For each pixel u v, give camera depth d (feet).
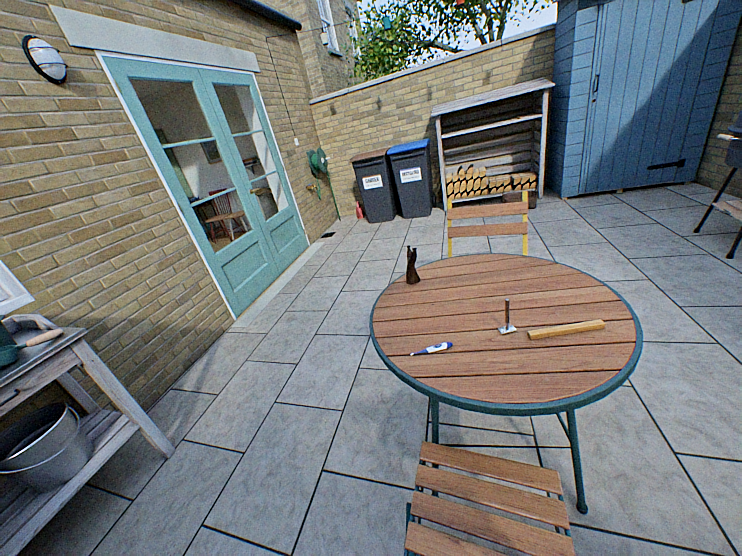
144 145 6.656
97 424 4.930
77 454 4.126
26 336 4.261
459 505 2.363
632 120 9.513
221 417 5.674
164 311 6.838
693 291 5.713
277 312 8.758
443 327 2.973
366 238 12.598
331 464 4.374
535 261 3.653
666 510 3.116
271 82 11.445
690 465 3.402
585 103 9.650
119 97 6.226
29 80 4.924
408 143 12.621
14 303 4.615
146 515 4.347
